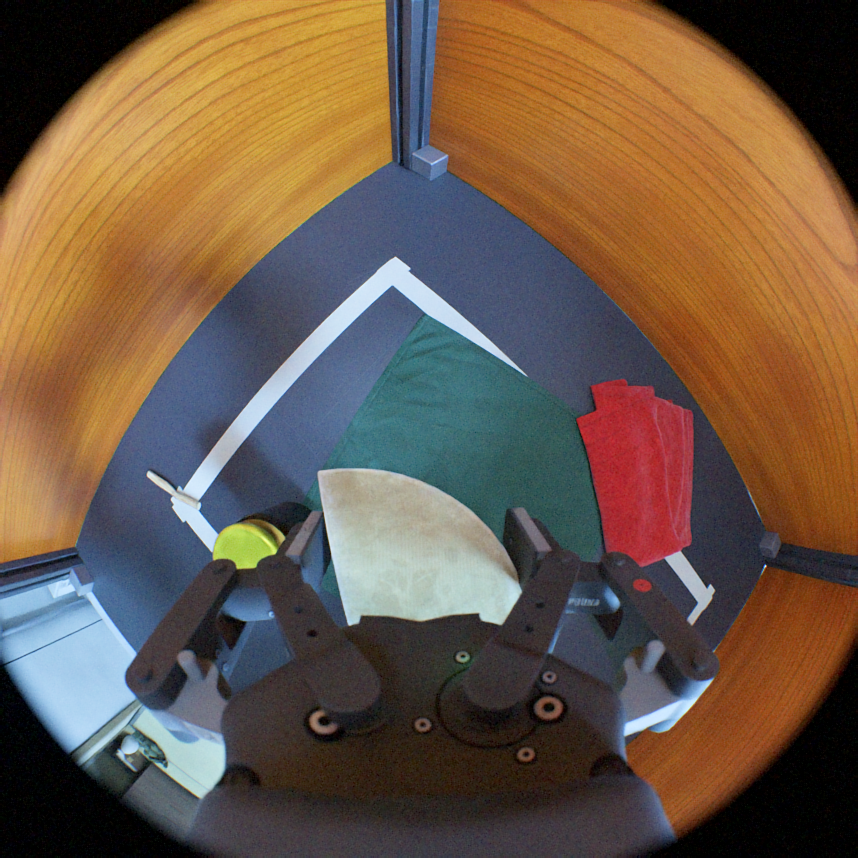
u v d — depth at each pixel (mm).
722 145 107
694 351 320
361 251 373
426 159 352
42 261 102
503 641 57
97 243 149
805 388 182
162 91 87
